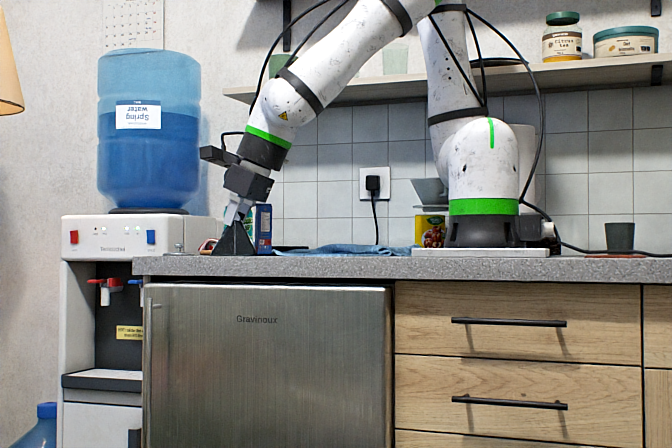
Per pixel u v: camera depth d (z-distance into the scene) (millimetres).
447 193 1847
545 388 1452
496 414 1481
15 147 2586
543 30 2019
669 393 1382
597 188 1955
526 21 2034
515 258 1438
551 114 1997
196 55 2364
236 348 1626
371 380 1525
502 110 2039
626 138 1935
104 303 2049
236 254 1711
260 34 2293
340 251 1903
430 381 1526
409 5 1554
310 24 2240
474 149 1543
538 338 1459
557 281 1469
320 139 2210
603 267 1386
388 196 2128
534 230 1545
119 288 2097
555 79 1902
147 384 1645
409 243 2114
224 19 2335
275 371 1594
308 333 1572
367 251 1780
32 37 2573
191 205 2357
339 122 2192
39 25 2565
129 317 2103
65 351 2032
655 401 1389
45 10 2558
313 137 2217
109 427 1971
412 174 2116
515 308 1474
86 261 2114
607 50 1799
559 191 1985
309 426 1566
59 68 2534
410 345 1541
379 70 2166
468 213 1546
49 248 2529
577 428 1432
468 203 1547
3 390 2576
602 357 1420
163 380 1683
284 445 1583
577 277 1400
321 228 2202
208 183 2339
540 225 1543
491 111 2049
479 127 1545
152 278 1753
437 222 1992
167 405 1678
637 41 1773
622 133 1938
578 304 1436
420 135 2112
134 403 1951
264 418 1600
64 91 2525
